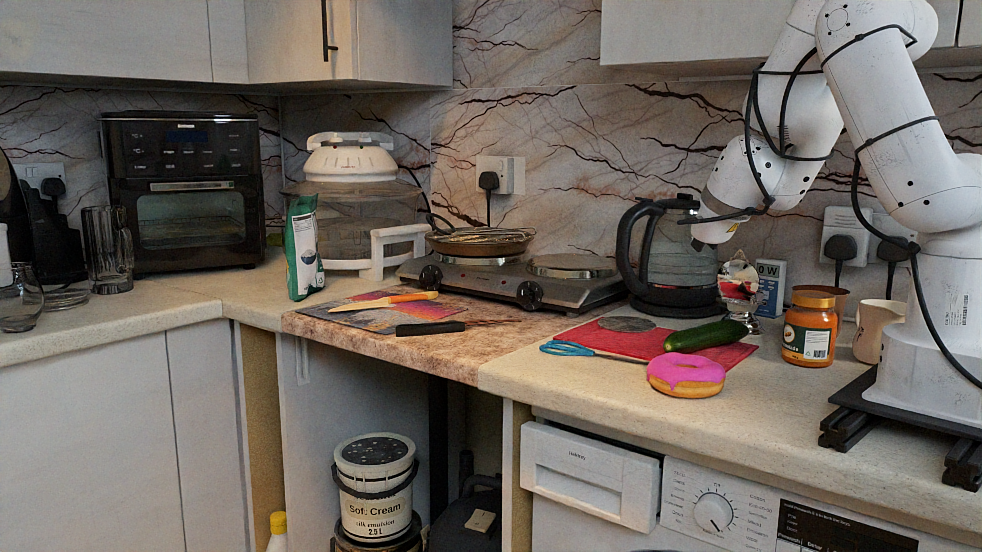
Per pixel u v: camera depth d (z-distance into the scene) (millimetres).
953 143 1166
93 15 1460
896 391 816
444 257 1536
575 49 1560
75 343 1237
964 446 725
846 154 1266
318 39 1578
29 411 1226
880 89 717
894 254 1214
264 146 2194
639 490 957
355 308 1347
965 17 865
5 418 1198
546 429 1051
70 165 1766
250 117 1650
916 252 797
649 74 1465
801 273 1345
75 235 1635
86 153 1792
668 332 1214
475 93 1746
